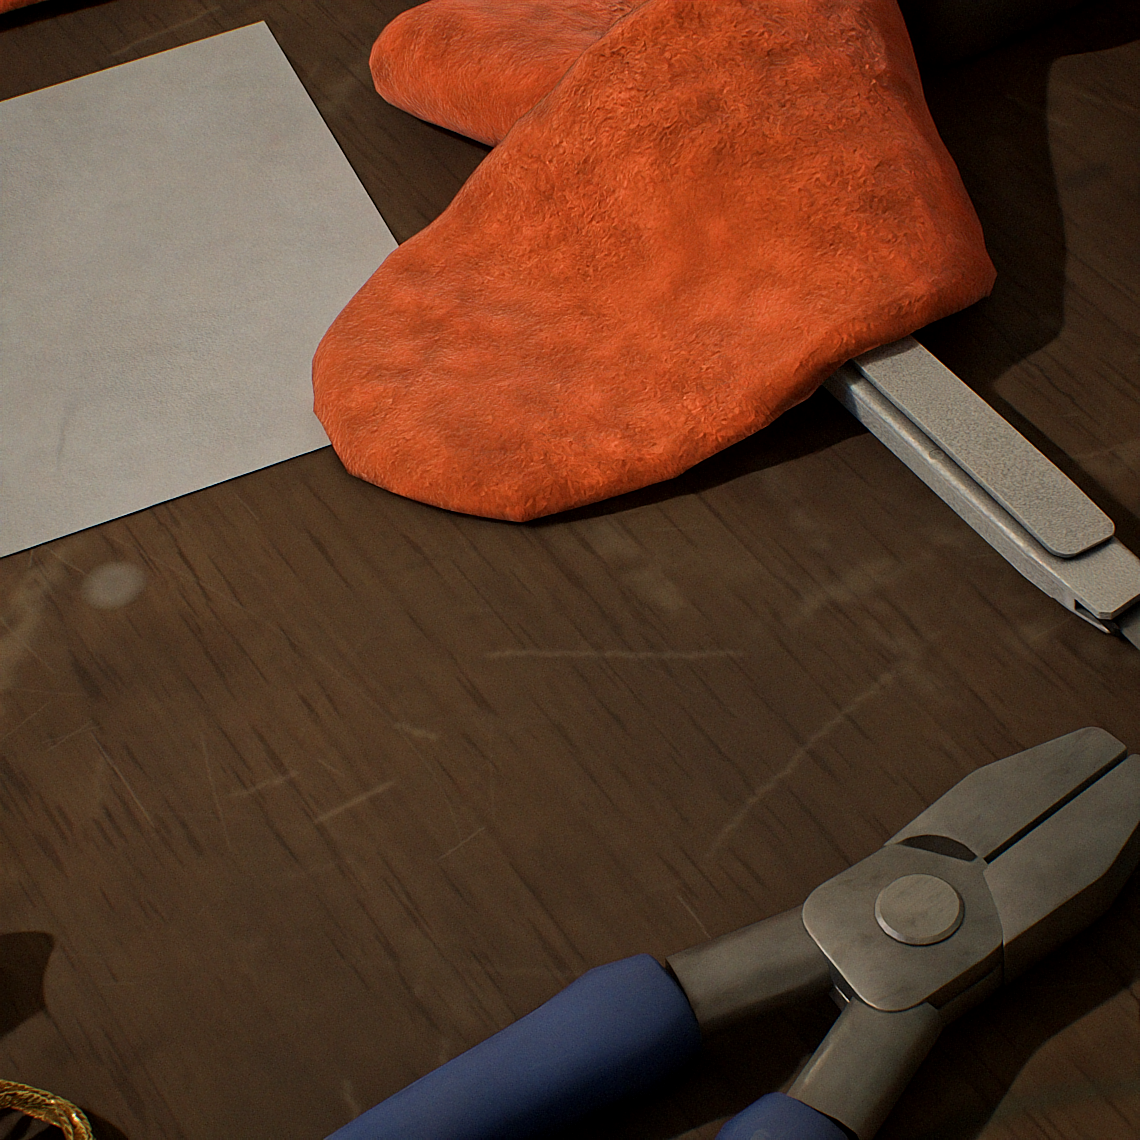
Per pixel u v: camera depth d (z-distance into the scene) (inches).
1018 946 14.27
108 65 21.64
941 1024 14.07
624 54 18.73
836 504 17.33
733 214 18.19
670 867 15.41
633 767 15.96
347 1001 14.99
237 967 15.23
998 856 14.58
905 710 16.06
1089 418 17.65
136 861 15.84
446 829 15.78
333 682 16.68
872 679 16.26
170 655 16.99
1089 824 14.65
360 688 16.63
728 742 16.02
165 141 20.80
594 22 20.31
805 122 18.26
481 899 15.39
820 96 18.35
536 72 19.42
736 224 18.19
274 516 17.78
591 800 15.82
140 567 17.57
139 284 19.60
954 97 20.21
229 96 21.14
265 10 21.96
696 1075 14.42
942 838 14.69
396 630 16.94
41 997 15.22
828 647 16.47
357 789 16.06
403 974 15.08
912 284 17.78
